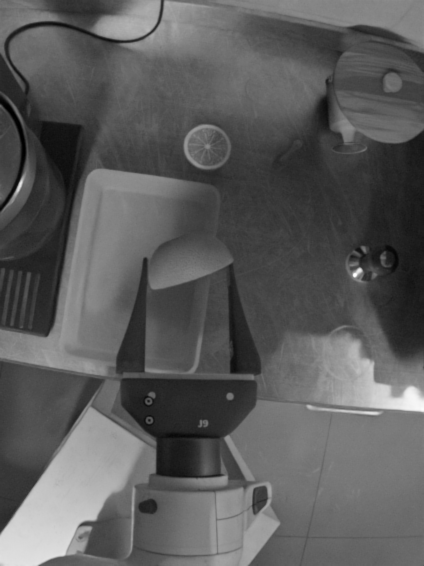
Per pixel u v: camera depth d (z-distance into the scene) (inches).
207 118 29.11
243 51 29.66
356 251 27.56
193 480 12.52
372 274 27.29
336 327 27.56
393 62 23.54
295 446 60.59
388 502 59.34
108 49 29.72
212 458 13.18
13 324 26.78
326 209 28.40
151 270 15.31
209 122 29.08
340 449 60.44
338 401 27.03
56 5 29.42
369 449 60.37
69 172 27.86
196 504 11.82
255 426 60.98
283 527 59.19
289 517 59.36
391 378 27.15
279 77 29.44
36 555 27.47
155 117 29.13
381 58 23.56
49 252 27.31
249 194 28.53
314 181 28.61
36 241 25.44
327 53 29.66
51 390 61.71
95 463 28.24
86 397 61.59
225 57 29.61
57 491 28.02
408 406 26.92
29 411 61.38
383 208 28.40
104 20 29.98
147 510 11.84
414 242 28.13
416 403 26.94
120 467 28.21
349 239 28.18
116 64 29.58
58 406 61.45
